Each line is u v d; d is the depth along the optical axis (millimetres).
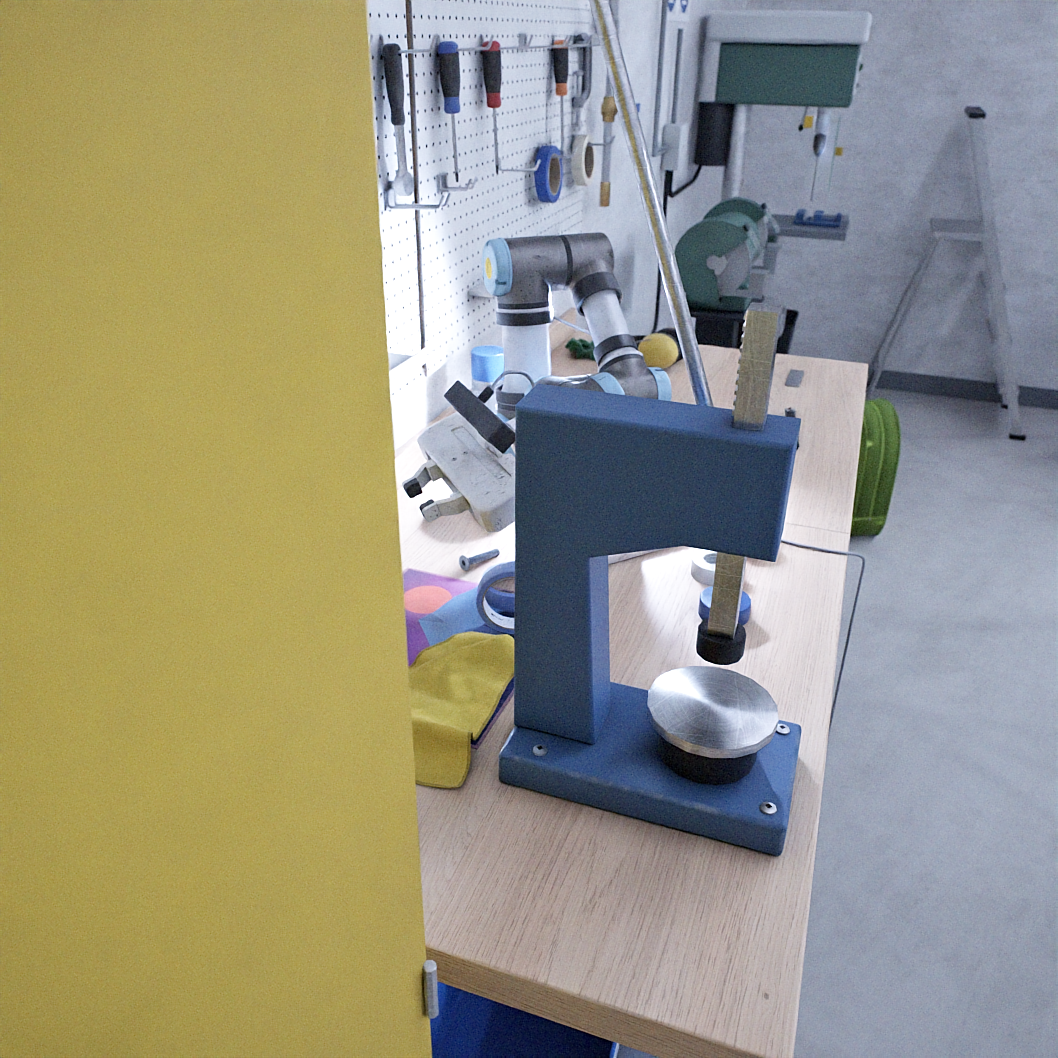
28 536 247
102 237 254
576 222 2255
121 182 257
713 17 3258
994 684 2574
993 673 2618
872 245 4430
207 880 356
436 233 1535
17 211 227
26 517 245
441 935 799
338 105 351
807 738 1029
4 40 216
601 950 789
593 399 830
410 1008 608
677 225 3555
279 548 364
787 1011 742
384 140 1325
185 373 295
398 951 568
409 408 1601
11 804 257
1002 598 2968
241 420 327
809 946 1828
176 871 336
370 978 532
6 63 218
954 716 2451
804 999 1727
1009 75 3956
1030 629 2815
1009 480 3757
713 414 801
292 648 387
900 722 2426
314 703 413
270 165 318
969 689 2553
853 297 4562
